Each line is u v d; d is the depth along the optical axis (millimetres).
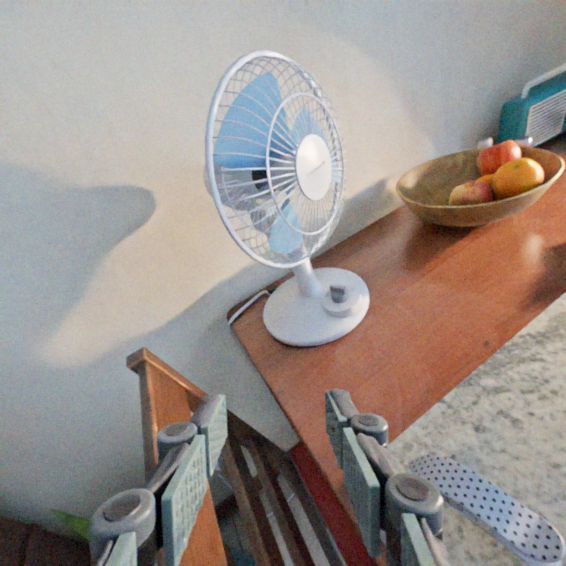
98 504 730
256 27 483
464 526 267
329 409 149
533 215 582
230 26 465
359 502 100
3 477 587
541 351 368
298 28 513
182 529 94
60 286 498
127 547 72
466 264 532
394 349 439
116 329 573
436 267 551
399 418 359
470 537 260
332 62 564
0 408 532
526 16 754
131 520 78
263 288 704
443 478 265
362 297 525
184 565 208
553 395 326
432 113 734
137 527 78
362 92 620
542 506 262
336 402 146
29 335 506
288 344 509
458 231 616
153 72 443
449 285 505
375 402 384
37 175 427
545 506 262
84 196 463
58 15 377
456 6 645
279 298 584
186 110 482
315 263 689
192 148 509
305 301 532
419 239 637
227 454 414
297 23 509
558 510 258
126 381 629
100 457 677
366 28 570
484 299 459
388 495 85
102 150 451
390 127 691
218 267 625
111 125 444
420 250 606
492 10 696
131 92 440
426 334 442
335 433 136
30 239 453
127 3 402
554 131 773
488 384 356
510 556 245
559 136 810
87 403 607
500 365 369
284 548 892
